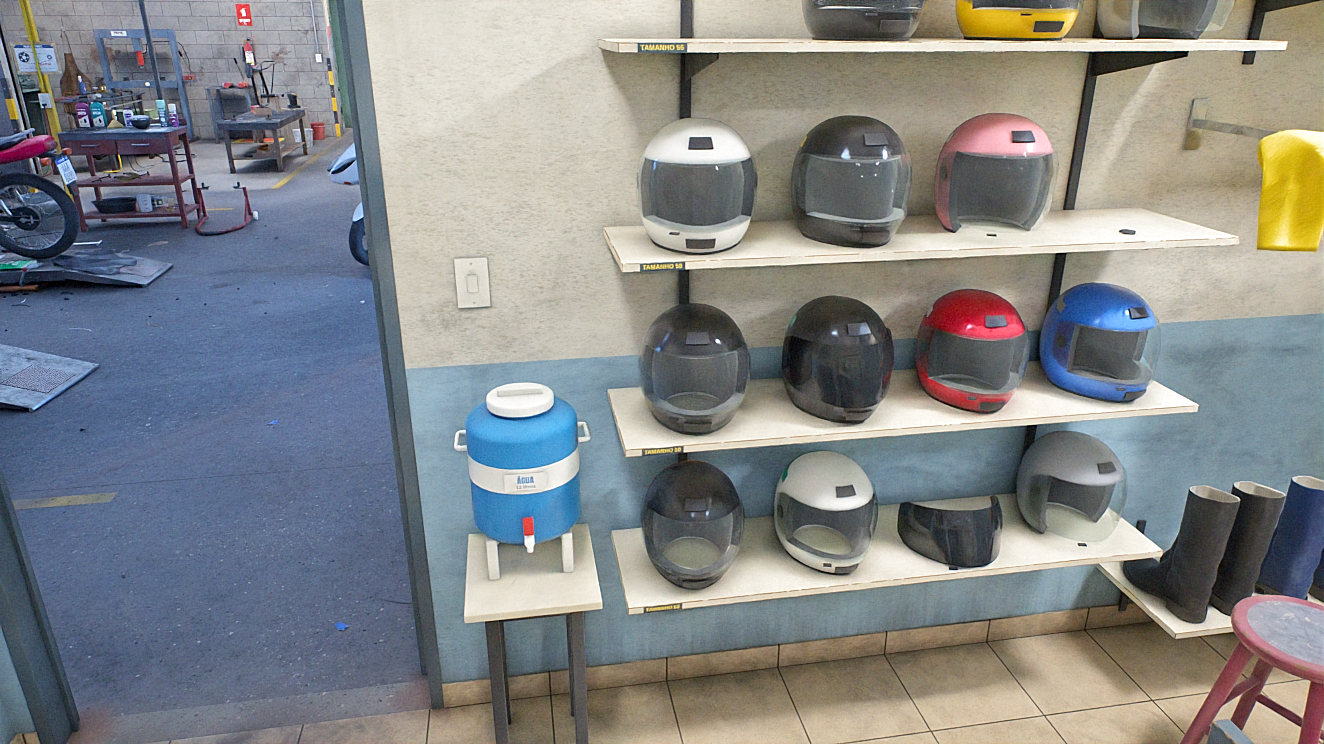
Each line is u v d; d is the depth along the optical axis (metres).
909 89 2.048
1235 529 2.355
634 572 2.148
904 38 1.714
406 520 2.367
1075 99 2.129
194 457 3.844
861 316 1.952
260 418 4.222
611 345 2.149
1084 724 2.397
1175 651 2.675
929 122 2.085
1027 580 2.660
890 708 2.451
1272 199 1.964
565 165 1.973
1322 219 1.912
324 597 2.915
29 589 2.194
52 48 7.478
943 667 2.607
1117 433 2.518
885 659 2.639
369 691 2.508
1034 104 2.115
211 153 12.558
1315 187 1.903
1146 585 2.512
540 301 2.077
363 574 3.037
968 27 1.827
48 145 6.080
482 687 2.443
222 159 12.023
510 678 2.449
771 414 2.037
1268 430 2.613
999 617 2.694
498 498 1.947
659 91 1.951
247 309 5.808
